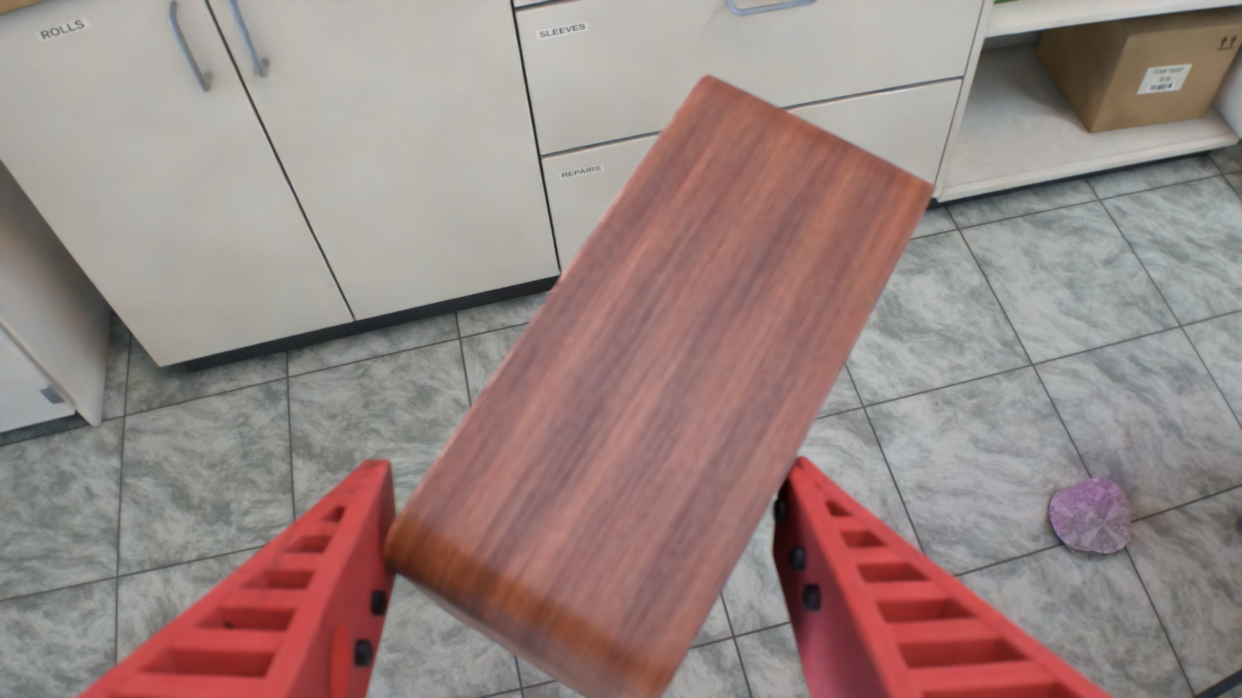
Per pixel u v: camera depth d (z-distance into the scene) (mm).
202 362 1763
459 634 1479
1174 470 1559
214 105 1248
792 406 139
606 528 132
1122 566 1473
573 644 127
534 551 131
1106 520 1495
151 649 96
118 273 1453
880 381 1691
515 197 1541
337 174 1408
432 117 1365
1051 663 95
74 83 1154
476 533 132
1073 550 1488
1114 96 1789
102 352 1797
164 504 1628
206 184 1357
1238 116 1840
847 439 1632
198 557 1569
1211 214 1868
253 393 1748
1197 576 1452
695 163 155
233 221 1430
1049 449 1597
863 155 157
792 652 1436
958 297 1782
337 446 1677
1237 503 1515
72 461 1686
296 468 1656
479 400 139
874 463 1604
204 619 102
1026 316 1751
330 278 1591
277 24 1172
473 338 1789
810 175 154
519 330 1793
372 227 1518
